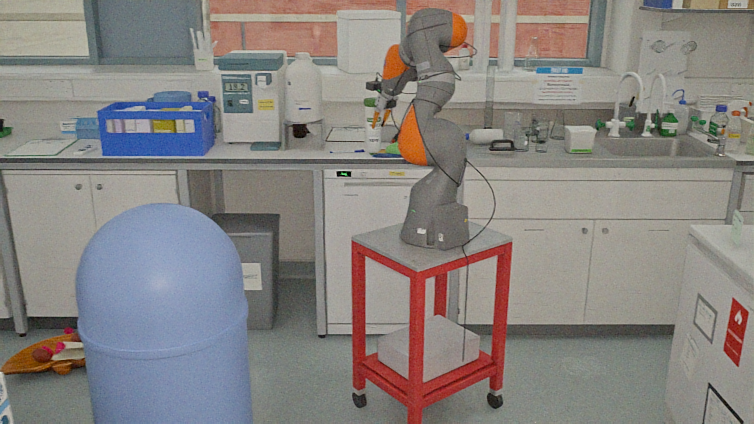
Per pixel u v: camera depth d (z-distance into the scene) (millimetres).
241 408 2068
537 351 3312
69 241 3275
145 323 1804
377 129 3118
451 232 2509
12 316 3445
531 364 3202
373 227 3226
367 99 3080
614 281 3310
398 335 2794
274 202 3934
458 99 3714
